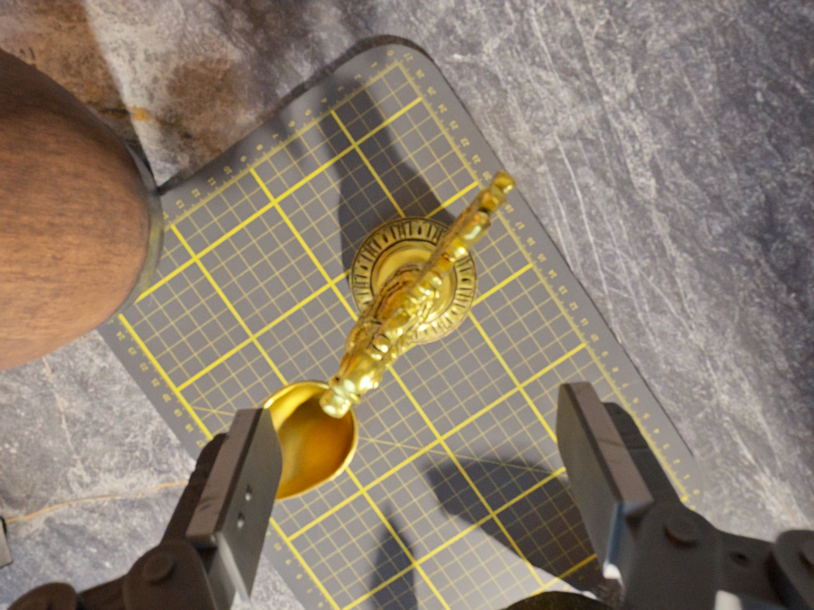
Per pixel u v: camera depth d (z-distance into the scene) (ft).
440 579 0.906
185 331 0.869
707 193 0.849
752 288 0.862
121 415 0.893
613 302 0.867
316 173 0.843
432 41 0.830
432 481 0.890
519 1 0.823
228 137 0.847
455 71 0.834
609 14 0.824
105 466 0.902
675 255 0.858
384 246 0.791
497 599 0.909
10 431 0.897
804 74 0.830
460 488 0.890
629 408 0.874
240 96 0.841
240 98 0.841
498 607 0.910
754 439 0.887
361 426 0.882
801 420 0.883
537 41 0.829
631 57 0.830
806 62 0.828
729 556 0.279
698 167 0.845
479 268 0.855
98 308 0.685
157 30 0.832
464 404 0.876
